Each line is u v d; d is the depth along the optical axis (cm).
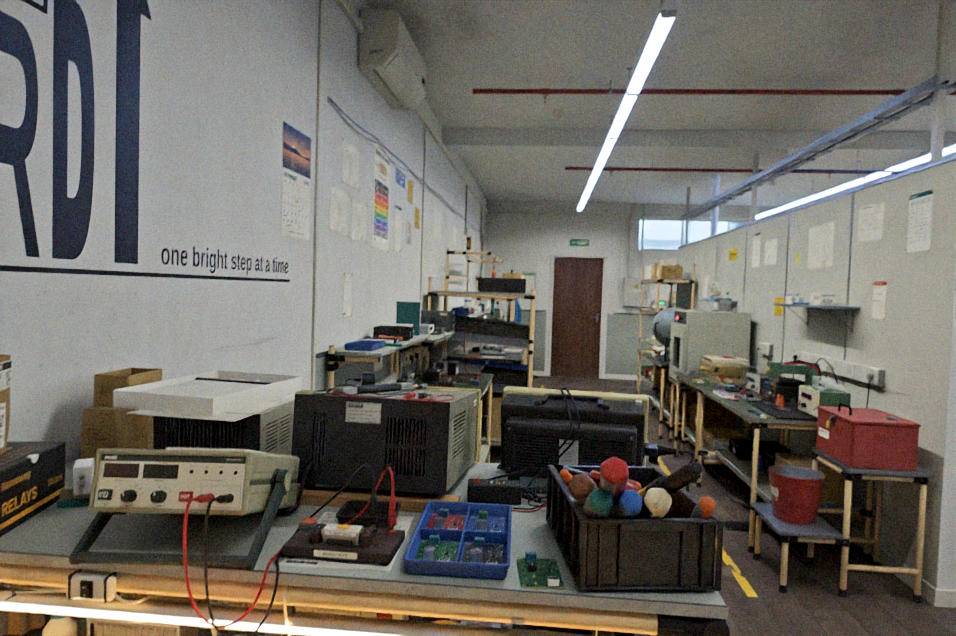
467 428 132.1
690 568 83.4
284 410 131.9
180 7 175.7
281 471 98.0
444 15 363.6
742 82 460.5
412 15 365.0
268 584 87.0
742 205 1069.8
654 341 870.6
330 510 110.0
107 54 147.4
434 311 511.3
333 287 312.8
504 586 83.8
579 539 85.7
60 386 136.6
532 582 84.6
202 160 189.7
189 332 186.0
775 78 449.9
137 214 160.3
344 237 327.2
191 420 121.6
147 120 163.0
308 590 86.2
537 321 1111.8
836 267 428.8
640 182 882.3
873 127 404.4
